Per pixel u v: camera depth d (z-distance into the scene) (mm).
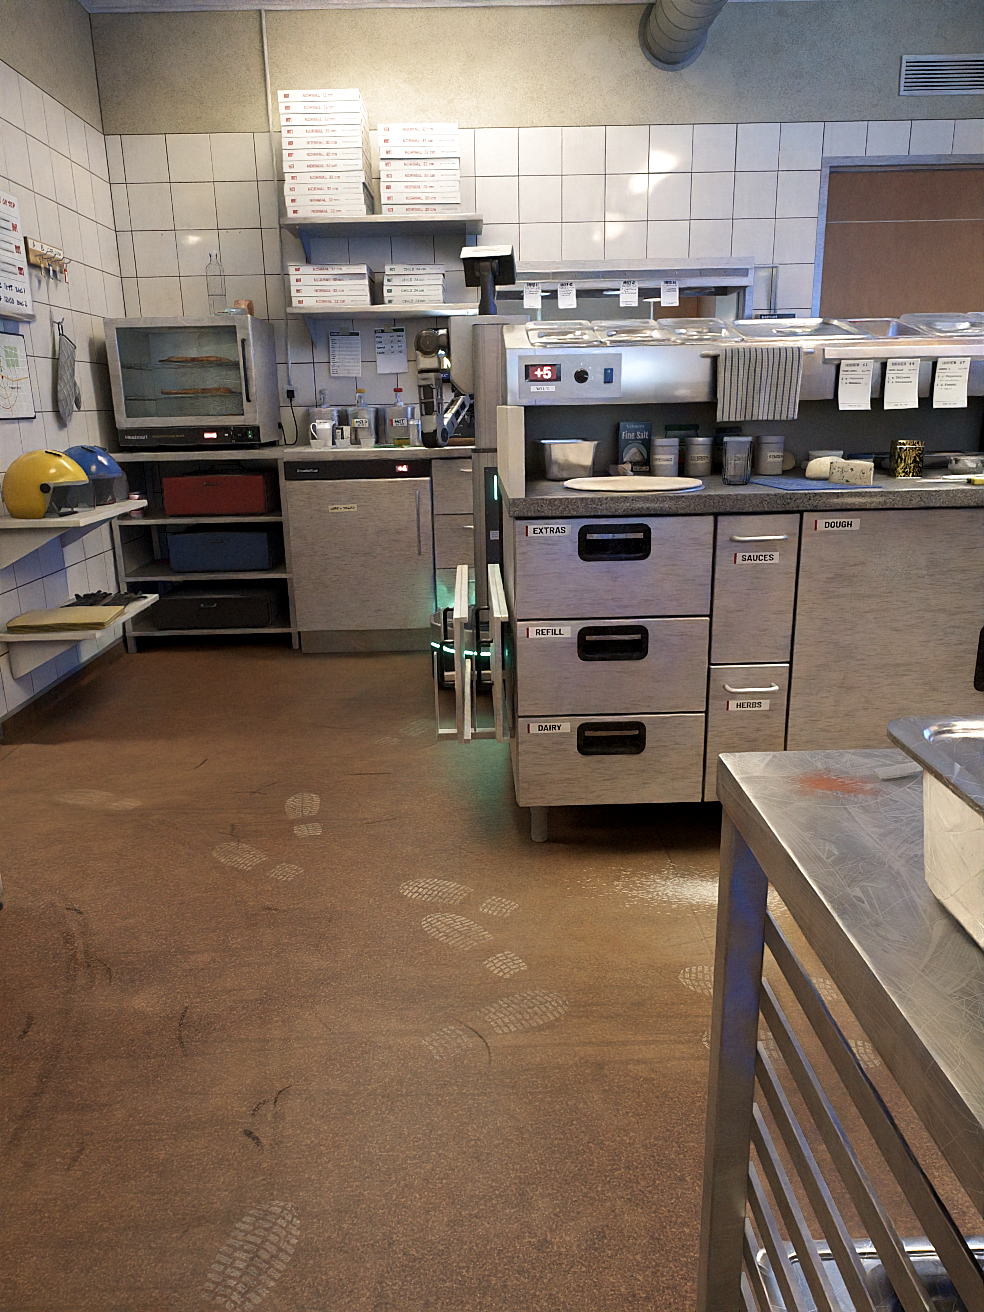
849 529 2029
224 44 4058
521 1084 1505
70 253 3758
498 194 4236
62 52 3740
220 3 3998
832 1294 699
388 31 4055
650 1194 1292
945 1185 1296
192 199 4219
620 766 2172
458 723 2160
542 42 4077
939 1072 425
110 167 4177
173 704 3482
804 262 4337
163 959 1869
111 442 4138
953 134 4203
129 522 4067
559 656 2097
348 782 2726
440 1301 1145
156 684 3740
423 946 1894
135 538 4403
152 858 2291
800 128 4184
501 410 2286
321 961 1851
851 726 2155
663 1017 1661
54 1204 1297
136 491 4431
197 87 4101
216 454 3991
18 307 3265
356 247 4285
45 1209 1289
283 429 4412
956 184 5271
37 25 3525
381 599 4008
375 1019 1672
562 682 2113
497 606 2187
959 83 4140
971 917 506
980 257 5044
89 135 3980
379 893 2103
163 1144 1399
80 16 3927
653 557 2039
